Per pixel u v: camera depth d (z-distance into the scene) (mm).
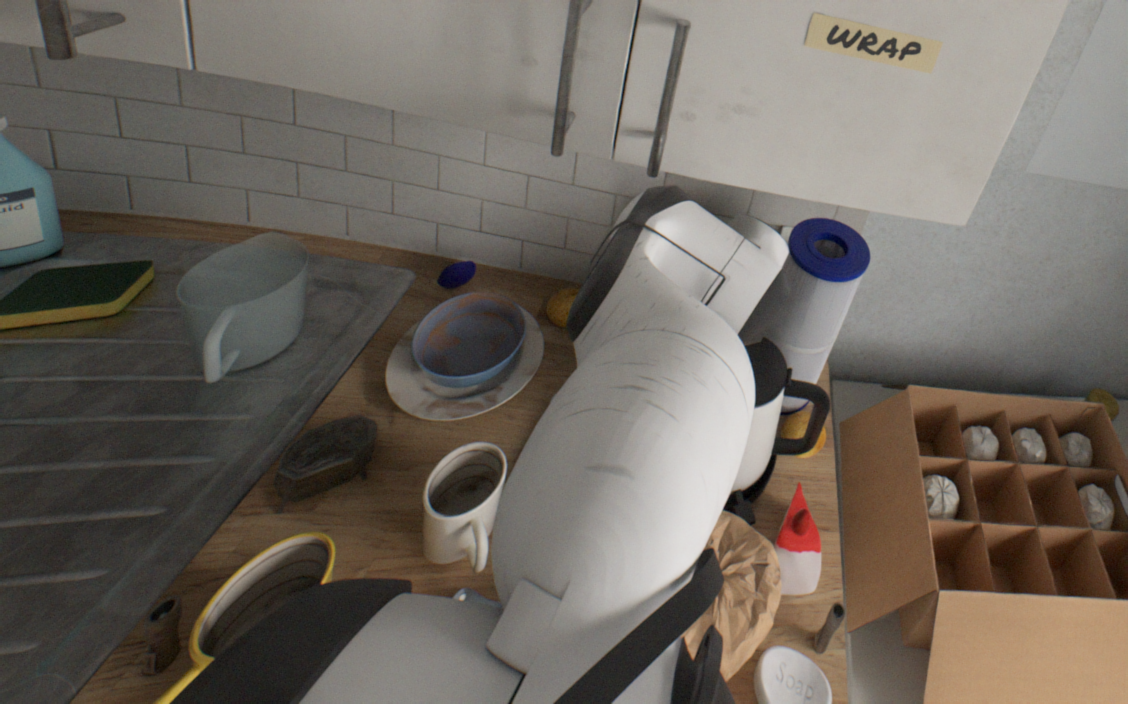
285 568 604
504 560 229
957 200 688
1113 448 1098
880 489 950
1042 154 1096
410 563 662
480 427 799
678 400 283
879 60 609
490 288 998
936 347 1262
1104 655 815
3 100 836
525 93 579
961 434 1058
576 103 590
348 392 787
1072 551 976
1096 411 1165
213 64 531
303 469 666
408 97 566
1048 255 1196
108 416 712
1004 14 608
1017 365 1320
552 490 234
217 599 556
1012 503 1014
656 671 220
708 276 548
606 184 1004
